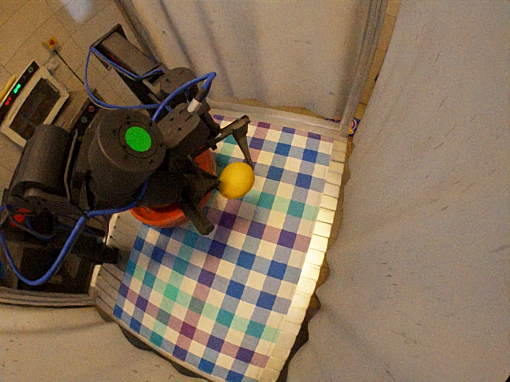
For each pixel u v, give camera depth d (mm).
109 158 119
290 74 537
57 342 231
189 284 504
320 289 420
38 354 156
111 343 388
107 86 1576
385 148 268
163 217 544
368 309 171
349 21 312
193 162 349
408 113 192
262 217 544
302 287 462
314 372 250
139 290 513
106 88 1575
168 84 299
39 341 185
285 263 491
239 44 491
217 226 553
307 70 504
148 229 582
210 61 581
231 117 686
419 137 171
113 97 1700
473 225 64
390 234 172
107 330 416
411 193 173
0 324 122
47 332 232
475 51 61
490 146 61
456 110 101
